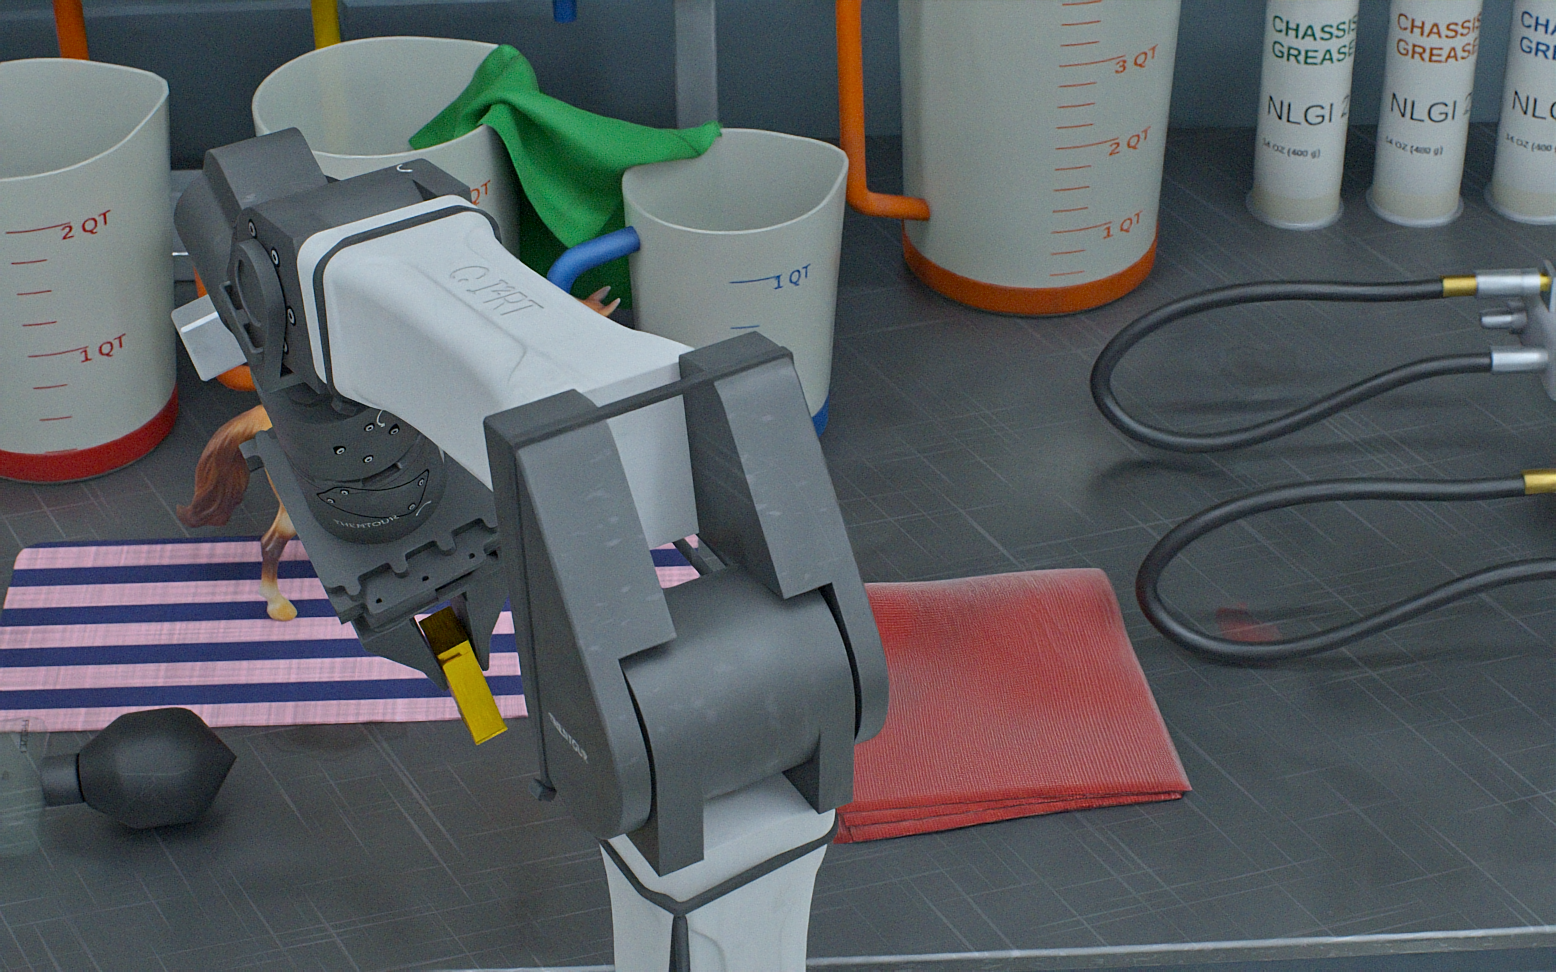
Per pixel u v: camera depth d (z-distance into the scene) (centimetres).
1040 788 141.3
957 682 148.0
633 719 86.0
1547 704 147.0
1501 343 173.9
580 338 92.0
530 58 193.5
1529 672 149.1
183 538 159.5
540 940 134.6
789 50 193.9
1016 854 138.8
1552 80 179.9
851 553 89.1
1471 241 183.4
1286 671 149.5
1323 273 180.5
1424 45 178.5
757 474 88.1
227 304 106.9
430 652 124.1
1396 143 182.9
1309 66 178.9
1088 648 149.3
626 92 195.1
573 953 133.9
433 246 100.1
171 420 167.5
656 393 87.2
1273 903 135.8
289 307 104.5
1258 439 163.0
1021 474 163.7
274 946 134.4
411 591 119.0
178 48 192.1
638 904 93.3
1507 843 138.8
